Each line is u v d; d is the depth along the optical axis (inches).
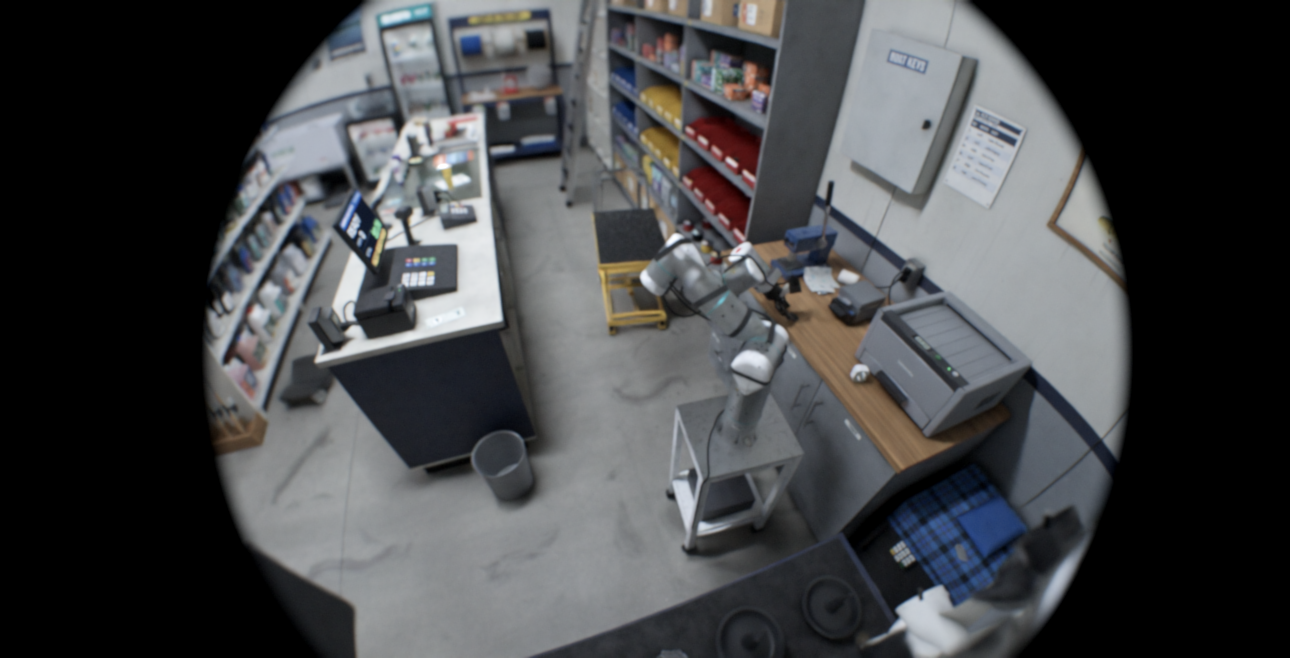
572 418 93.92
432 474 82.26
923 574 55.54
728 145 93.20
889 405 54.92
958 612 27.85
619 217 111.27
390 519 74.72
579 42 139.76
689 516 70.09
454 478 81.98
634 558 72.75
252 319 92.92
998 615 37.30
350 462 82.64
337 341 55.38
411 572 68.16
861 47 62.83
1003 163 47.11
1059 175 40.61
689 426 57.72
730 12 74.81
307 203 172.90
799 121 70.92
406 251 69.84
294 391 89.35
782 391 72.23
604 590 68.62
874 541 65.45
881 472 52.28
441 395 67.83
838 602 42.82
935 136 52.58
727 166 87.94
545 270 135.29
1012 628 12.75
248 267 96.50
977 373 47.76
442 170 88.75
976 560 49.92
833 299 67.49
